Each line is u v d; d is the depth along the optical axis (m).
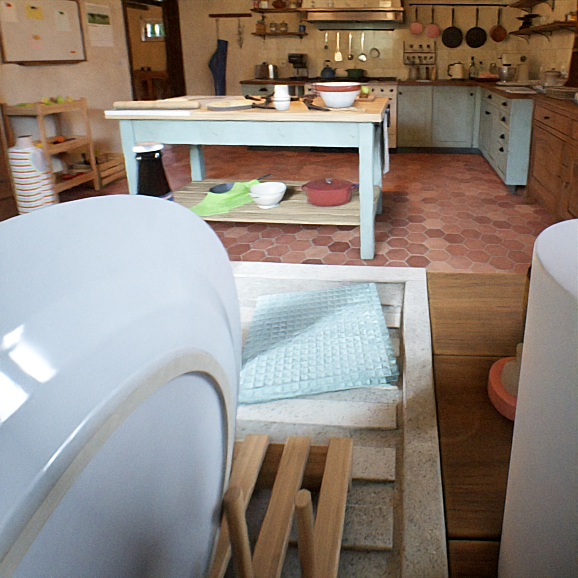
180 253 0.142
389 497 0.252
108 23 3.659
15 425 0.070
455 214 2.802
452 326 0.421
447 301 0.466
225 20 4.830
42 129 2.668
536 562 0.160
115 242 0.109
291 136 2.056
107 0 3.644
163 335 0.117
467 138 4.421
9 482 0.068
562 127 2.311
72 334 0.087
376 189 2.676
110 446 0.093
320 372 0.343
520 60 3.827
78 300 0.092
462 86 4.302
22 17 2.792
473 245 2.340
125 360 0.100
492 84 4.011
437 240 2.405
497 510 0.243
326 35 4.739
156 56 7.784
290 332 0.394
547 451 0.150
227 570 0.212
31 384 0.075
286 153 4.501
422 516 0.237
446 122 4.401
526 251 2.264
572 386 0.137
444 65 4.813
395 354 0.379
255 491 0.254
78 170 3.172
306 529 0.157
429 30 4.629
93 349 0.090
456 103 4.352
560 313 0.140
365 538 0.226
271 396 0.320
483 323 0.426
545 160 2.602
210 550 0.147
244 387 0.326
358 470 0.267
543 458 0.153
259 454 0.254
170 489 0.121
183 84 4.988
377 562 0.217
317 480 0.249
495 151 3.571
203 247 0.163
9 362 0.073
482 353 0.382
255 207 2.337
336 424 0.303
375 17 4.256
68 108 2.886
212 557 0.148
